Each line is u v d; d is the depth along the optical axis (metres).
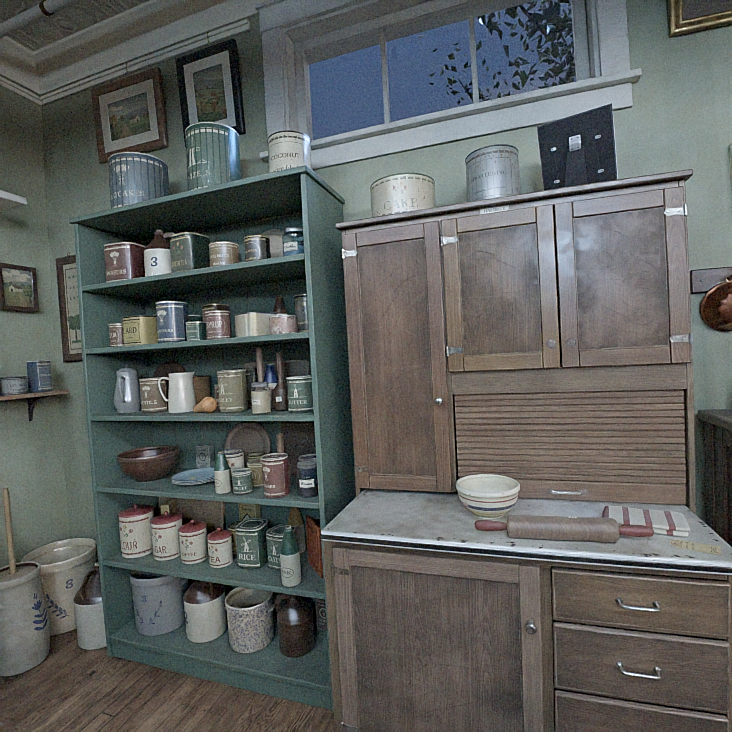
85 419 2.427
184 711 1.598
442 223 1.400
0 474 2.177
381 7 1.817
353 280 1.507
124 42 2.168
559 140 1.403
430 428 1.450
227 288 2.037
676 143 1.468
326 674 1.630
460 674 1.148
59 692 1.711
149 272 1.865
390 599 1.203
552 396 1.341
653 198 1.207
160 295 2.127
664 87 1.471
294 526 1.818
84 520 2.468
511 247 1.342
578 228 1.279
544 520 1.069
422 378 1.451
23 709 1.623
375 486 1.515
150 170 1.869
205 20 2.026
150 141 2.162
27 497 2.297
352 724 1.251
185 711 1.598
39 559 2.272
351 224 1.495
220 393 1.753
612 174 1.359
